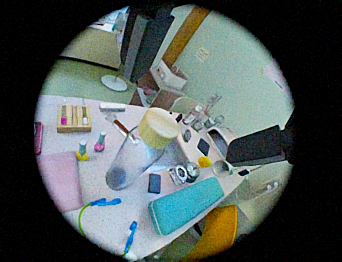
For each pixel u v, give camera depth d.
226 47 0.841
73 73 1.390
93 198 0.240
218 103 0.917
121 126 0.387
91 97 1.337
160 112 0.156
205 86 1.006
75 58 1.517
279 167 0.597
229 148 0.088
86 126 0.302
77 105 0.322
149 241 0.244
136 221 0.259
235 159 0.076
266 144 0.062
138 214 0.271
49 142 0.249
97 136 0.335
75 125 0.286
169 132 0.141
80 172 0.256
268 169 0.647
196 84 1.080
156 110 0.154
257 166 0.699
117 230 0.227
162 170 0.390
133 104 1.542
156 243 0.248
